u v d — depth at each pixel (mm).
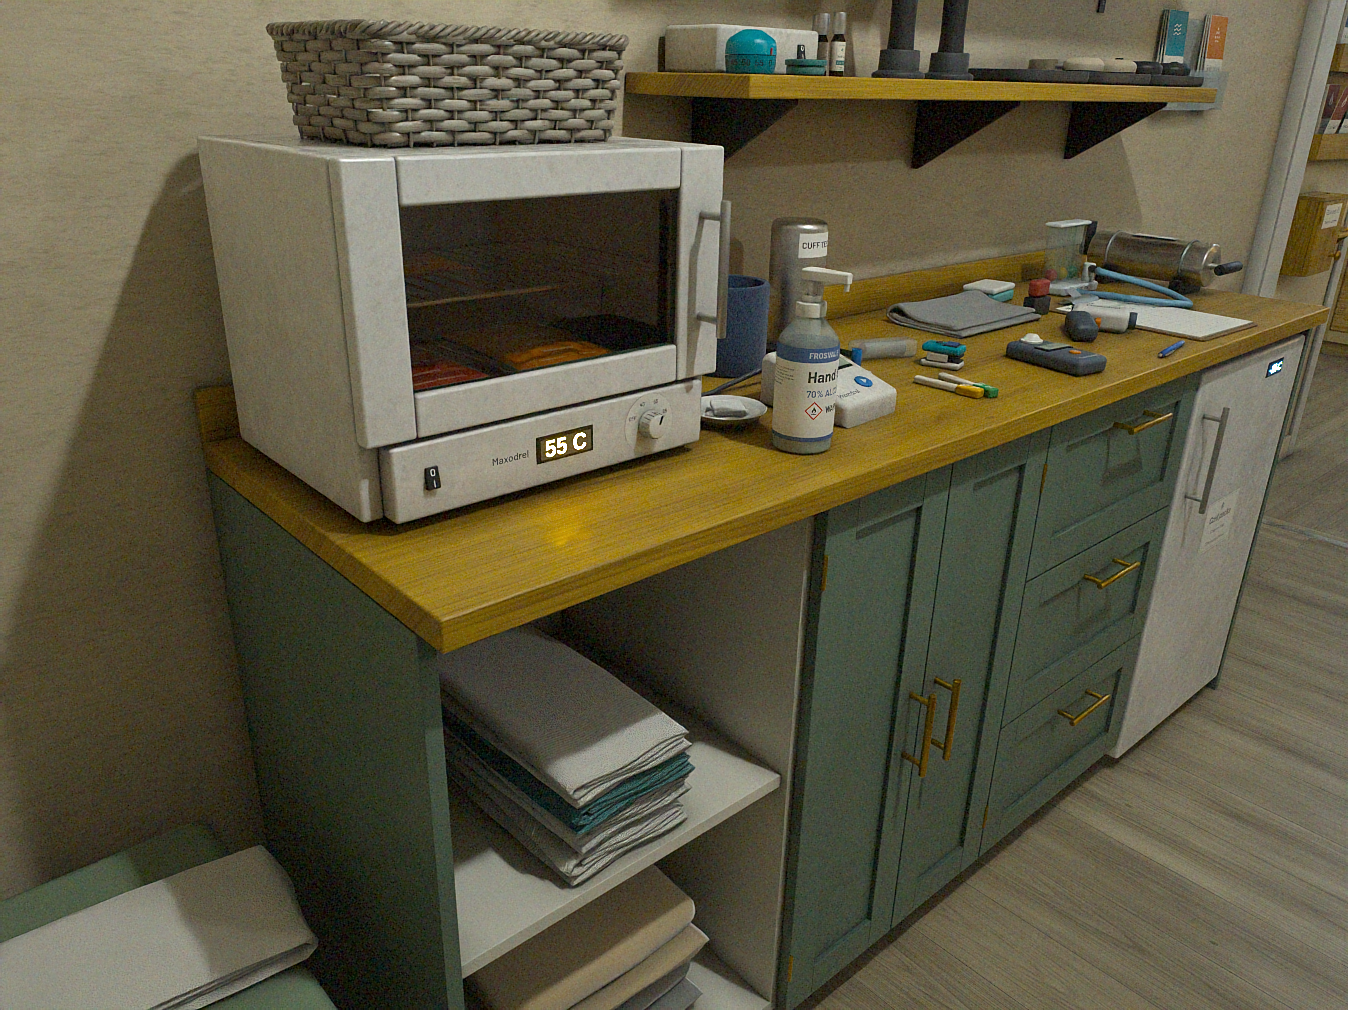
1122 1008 1549
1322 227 3159
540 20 1285
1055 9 2026
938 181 1939
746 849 1381
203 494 1180
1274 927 1706
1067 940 1670
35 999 928
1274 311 1982
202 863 1136
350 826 1084
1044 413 1355
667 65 1412
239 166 939
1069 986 1584
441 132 923
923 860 1599
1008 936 1675
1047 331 1773
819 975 1460
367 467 909
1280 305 2039
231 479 1105
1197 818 1957
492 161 877
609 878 1115
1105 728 1979
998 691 1578
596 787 1078
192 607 1211
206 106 1060
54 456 1063
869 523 1195
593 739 1131
